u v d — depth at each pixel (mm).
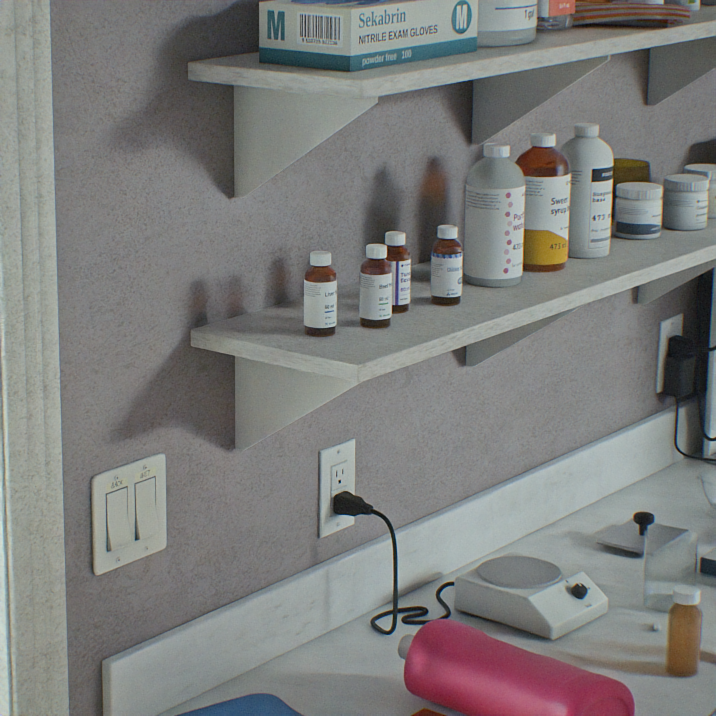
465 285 2525
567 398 3001
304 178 2437
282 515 2516
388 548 2675
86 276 2178
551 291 2494
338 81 2111
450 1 2269
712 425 3249
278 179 2400
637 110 3017
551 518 2988
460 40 2297
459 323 2342
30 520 2162
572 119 2881
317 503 2568
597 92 2921
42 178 2081
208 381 2363
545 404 2956
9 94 2036
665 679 2462
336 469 2575
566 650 2546
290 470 2513
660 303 3172
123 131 2184
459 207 2700
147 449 2301
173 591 2379
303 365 2220
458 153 2677
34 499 2157
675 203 2832
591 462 3052
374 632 2602
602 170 2642
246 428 2400
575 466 3017
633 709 2269
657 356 3191
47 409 2144
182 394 2332
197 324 2331
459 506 2794
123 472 2267
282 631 2526
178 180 2265
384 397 2641
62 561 2199
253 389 2381
